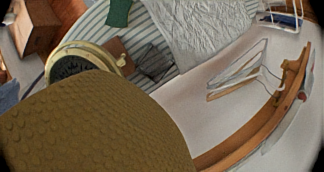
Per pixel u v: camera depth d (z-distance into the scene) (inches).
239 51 20.87
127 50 11.72
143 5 9.39
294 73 6.98
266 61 13.57
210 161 9.41
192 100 19.48
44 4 14.82
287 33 11.40
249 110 11.17
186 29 11.63
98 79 2.24
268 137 4.87
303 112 3.93
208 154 10.23
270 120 4.36
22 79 14.35
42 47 24.50
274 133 4.45
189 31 11.82
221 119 13.29
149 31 11.12
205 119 14.97
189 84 23.45
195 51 13.33
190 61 13.83
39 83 23.13
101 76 2.49
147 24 10.65
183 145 2.78
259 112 9.35
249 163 6.68
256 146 4.19
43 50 27.62
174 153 2.15
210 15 10.97
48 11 18.19
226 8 10.52
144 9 9.66
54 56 5.10
